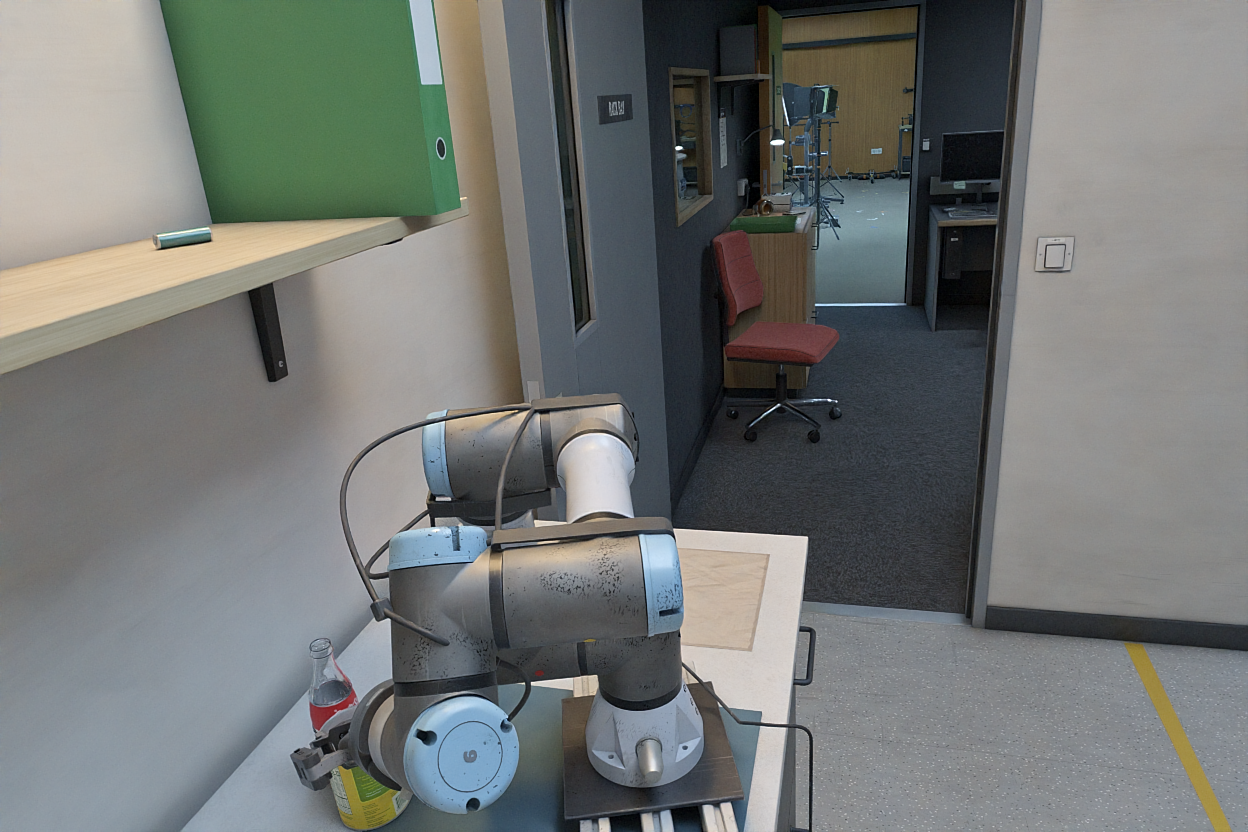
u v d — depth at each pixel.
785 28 14.290
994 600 2.568
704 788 0.860
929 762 2.109
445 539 0.513
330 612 1.194
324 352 1.166
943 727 2.219
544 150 1.542
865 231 9.603
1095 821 1.911
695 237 3.827
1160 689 2.296
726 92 4.609
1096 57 2.012
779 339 4.073
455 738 0.473
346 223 0.870
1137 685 2.318
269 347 1.036
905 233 9.300
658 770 0.823
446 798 0.463
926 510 3.334
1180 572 2.398
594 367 1.873
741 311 4.218
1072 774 2.042
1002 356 2.301
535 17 1.484
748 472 3.777
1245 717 2.179
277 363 1.051
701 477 3.762
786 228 4.332
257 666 1.048
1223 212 2.060
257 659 1.048
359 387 1.250
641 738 0.858
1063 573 2.484
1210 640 2.434
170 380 0.904
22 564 0.747
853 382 4.811
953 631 2.598
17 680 0.745
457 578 0.509
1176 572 2.401
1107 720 2.202
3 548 0.730
